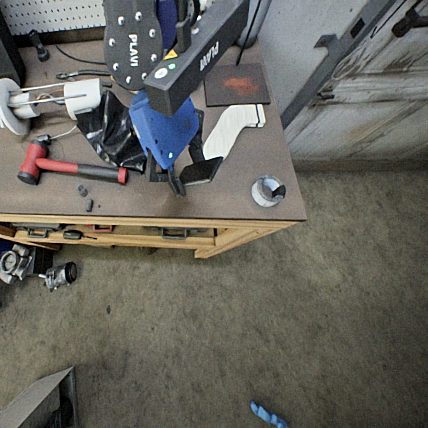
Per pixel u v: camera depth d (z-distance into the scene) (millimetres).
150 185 496
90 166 497
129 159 517
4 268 1109
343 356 1038
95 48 722
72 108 529
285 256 1240
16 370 1193
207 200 464
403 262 1154
